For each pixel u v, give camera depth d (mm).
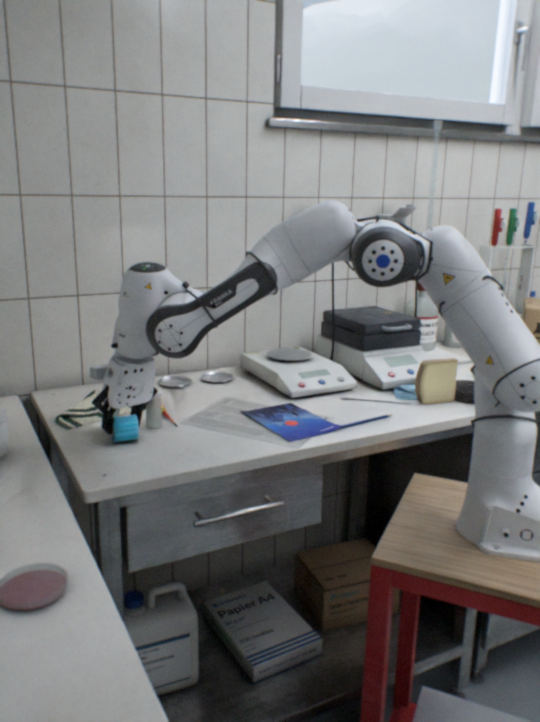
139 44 1586
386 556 1181
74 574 897
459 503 1384
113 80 1578
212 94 1699
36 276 1604
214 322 1131
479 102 2139
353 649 1768
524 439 1174
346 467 2229
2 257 1558
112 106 1591
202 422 1466
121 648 758
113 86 1581
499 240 2305
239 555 2106
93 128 1583
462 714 1498
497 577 1125
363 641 1800
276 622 1791
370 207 2015
